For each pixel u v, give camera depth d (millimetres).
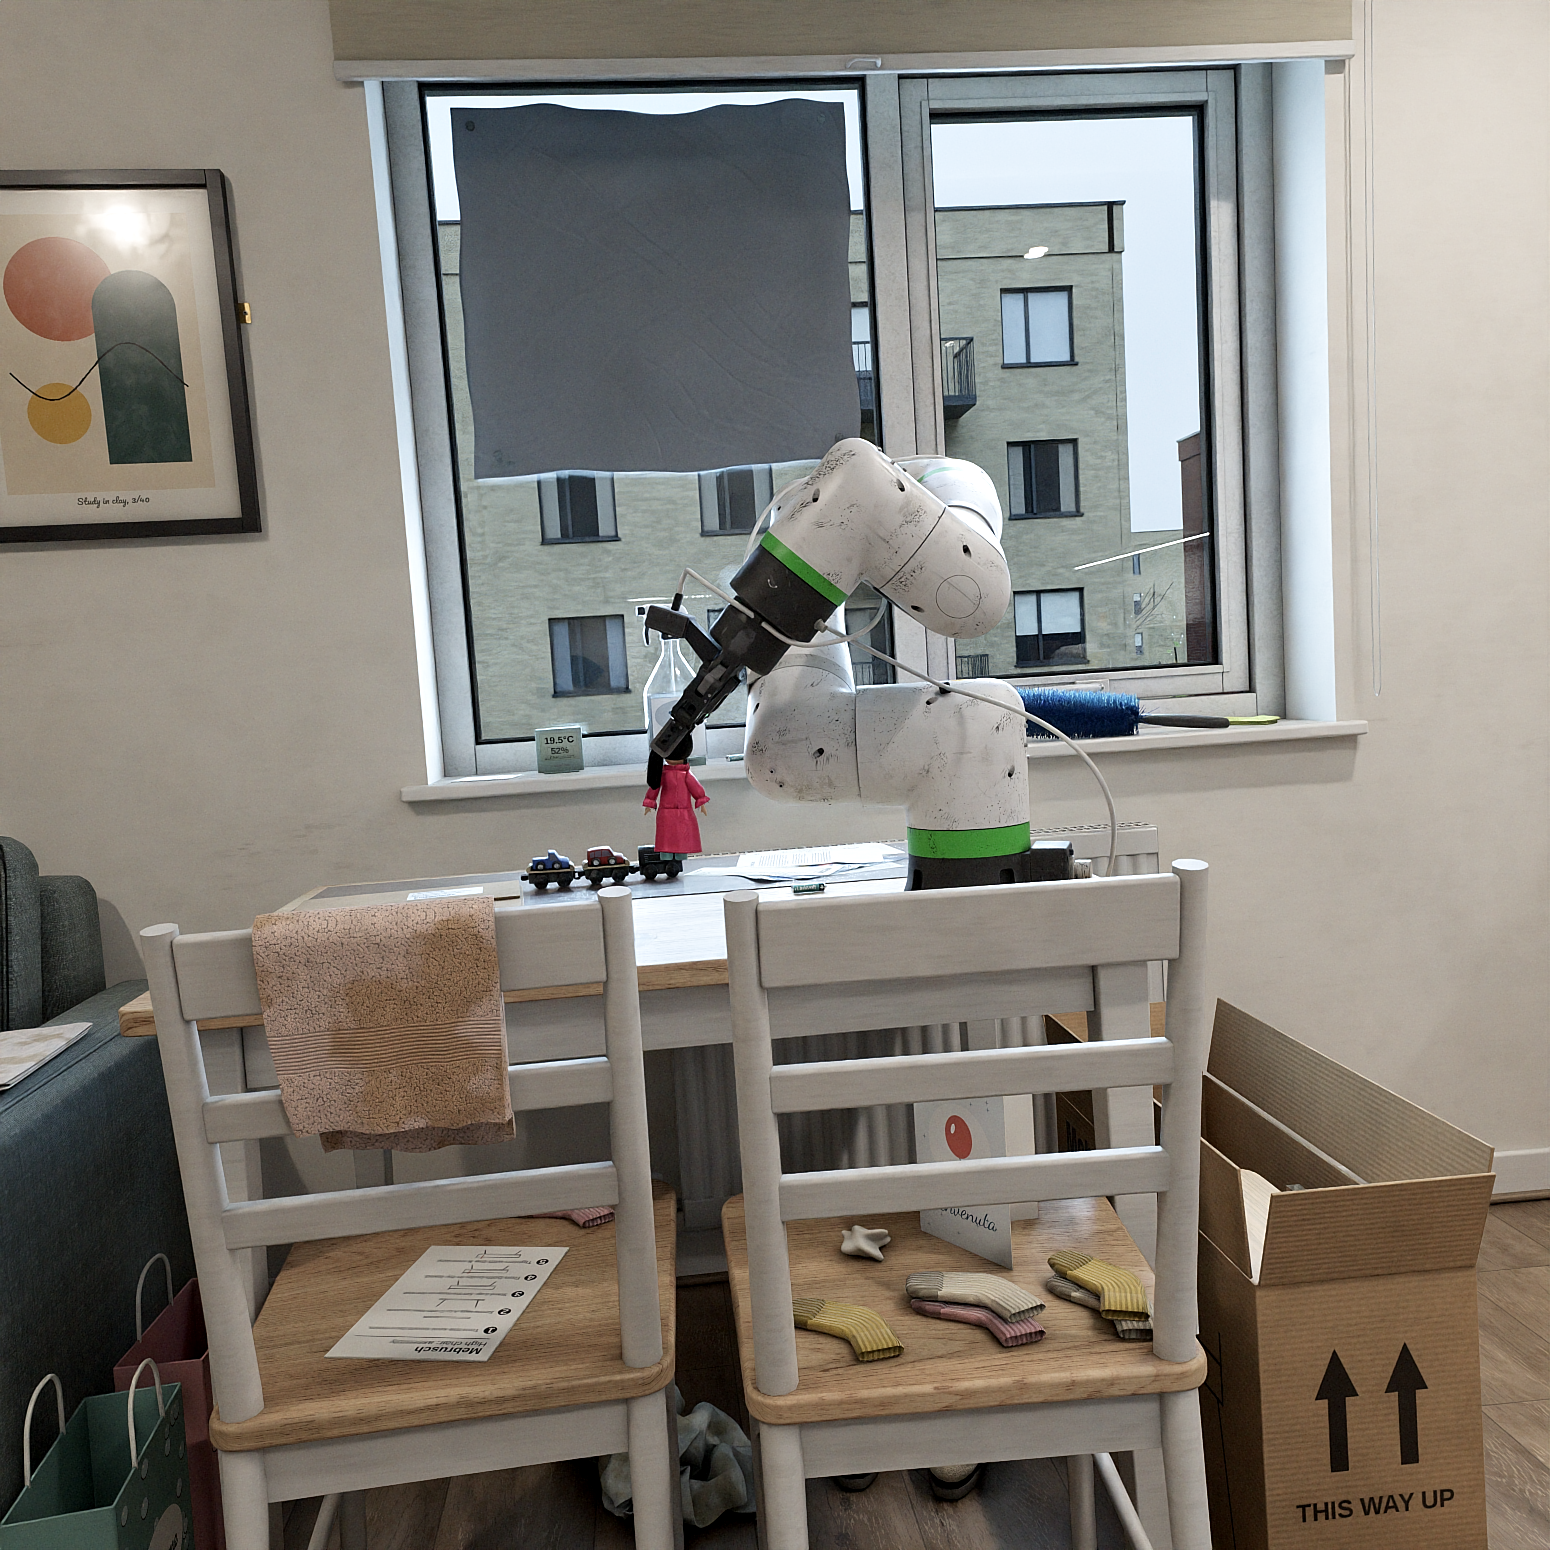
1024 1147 1293
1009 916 931
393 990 952
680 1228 2190
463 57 2001
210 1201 988
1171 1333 1024
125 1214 1681
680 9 2028
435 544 2231
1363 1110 1556
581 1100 1010
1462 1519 1357
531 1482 1673
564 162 2213
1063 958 942
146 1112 1765
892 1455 1031
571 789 2084
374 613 2065
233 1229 999
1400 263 2193
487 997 962
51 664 2022
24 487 1988
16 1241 1405
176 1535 1413
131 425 1996
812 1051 2090
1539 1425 1675
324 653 2062
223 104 1988
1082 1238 1250
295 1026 947
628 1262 1045
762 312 2270
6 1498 1361
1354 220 2180
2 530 1978
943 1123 1247
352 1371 1093
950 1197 988
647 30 2026
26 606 2012
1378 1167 1515
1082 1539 1420
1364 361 2200
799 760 1381
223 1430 1026
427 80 2183
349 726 2074
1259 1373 1324
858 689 1406
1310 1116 1666
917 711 1365
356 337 2032
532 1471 1696
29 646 2017
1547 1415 1695
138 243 1979
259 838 2073
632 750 2292
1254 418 2362
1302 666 2341
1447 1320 1339
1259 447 2367
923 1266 1211
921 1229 1288
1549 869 2302
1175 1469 1029
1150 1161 990
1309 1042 2281
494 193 2207
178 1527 1421
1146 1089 1347
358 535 2054
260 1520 1036
